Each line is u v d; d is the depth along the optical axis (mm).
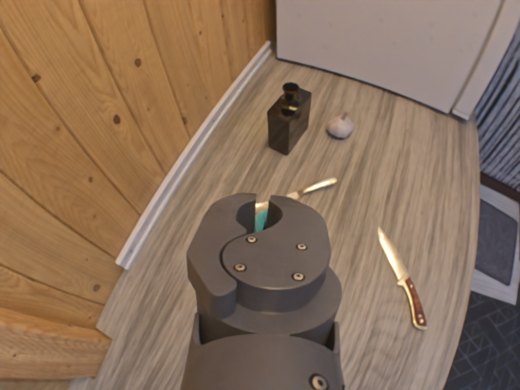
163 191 566
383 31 568
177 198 601
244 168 627
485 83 523
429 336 439
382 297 485
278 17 659
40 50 219
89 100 325
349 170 613
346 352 444
